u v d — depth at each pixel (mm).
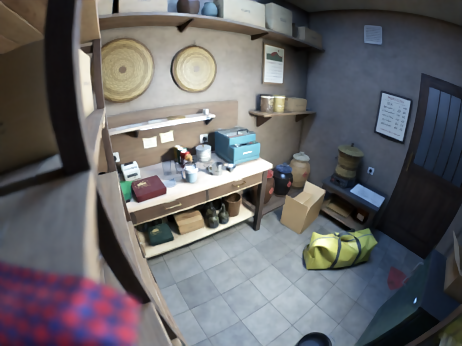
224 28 1501
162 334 279
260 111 2094
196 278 1593
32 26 234
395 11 1008
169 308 1292
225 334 1111
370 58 1572
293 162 2717
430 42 831
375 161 1907
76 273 79
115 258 262
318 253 1565
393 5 918
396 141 1604
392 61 1347
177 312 1266
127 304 79
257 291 1468
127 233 534
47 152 233
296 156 2682
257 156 1847
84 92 529
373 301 1147
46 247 89
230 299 1403
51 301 53
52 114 148
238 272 1663
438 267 528
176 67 1499
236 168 1706
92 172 201
